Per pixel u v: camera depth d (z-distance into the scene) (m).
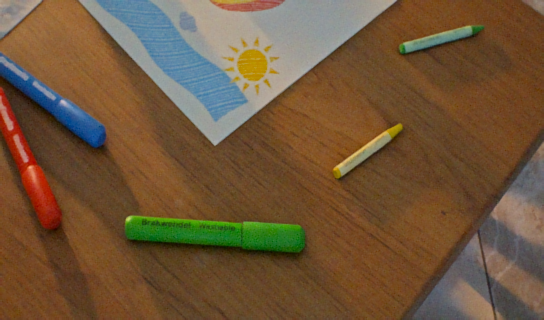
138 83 0.668
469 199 0.615
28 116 0.643
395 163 0.632
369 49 0.703
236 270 0.571
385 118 0.658
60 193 0.602
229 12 0.720
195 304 0.554
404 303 0.561
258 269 0.572
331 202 0.608
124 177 0.613
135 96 0.660
